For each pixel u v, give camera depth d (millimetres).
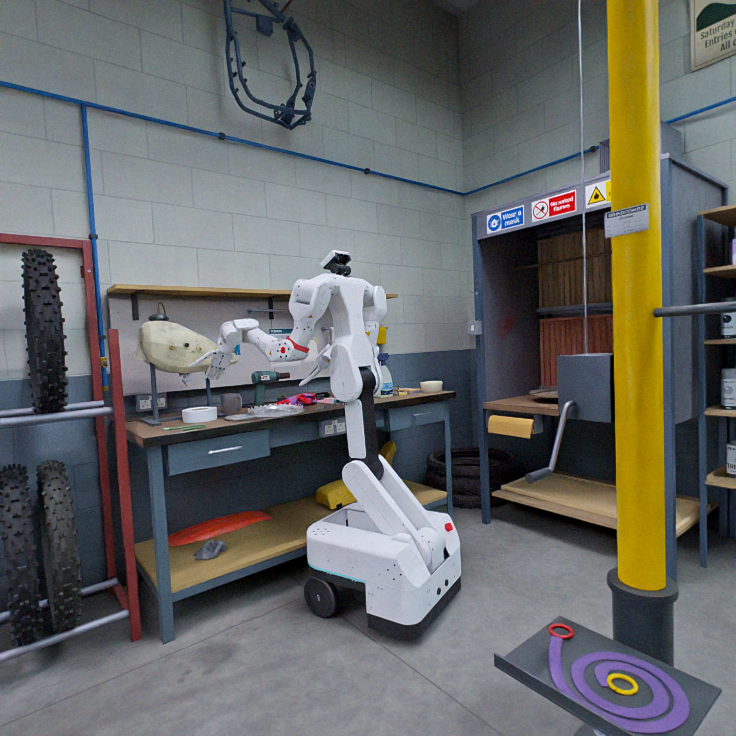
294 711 1570
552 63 3394
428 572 1941
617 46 1005
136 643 1979
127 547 1968
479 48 3872
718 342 2273
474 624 2002
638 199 998
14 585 1639
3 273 2148
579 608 2082
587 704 895
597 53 3145
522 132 3619
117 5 2419
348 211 3336
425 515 2127
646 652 1037
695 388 2405
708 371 2523
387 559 1865
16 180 2173
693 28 2709
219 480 2784
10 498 1732
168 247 2589
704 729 1425
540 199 2606
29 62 2197
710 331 2534
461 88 4043
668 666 990
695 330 2394
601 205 2351
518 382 3286
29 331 2160
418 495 3034
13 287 2171
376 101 3480
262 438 2204
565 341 3278
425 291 3820
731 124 2613
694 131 2750
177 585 2009
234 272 2824
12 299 2169
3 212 2145
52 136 2256
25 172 2193
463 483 3336
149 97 2519
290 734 1478
